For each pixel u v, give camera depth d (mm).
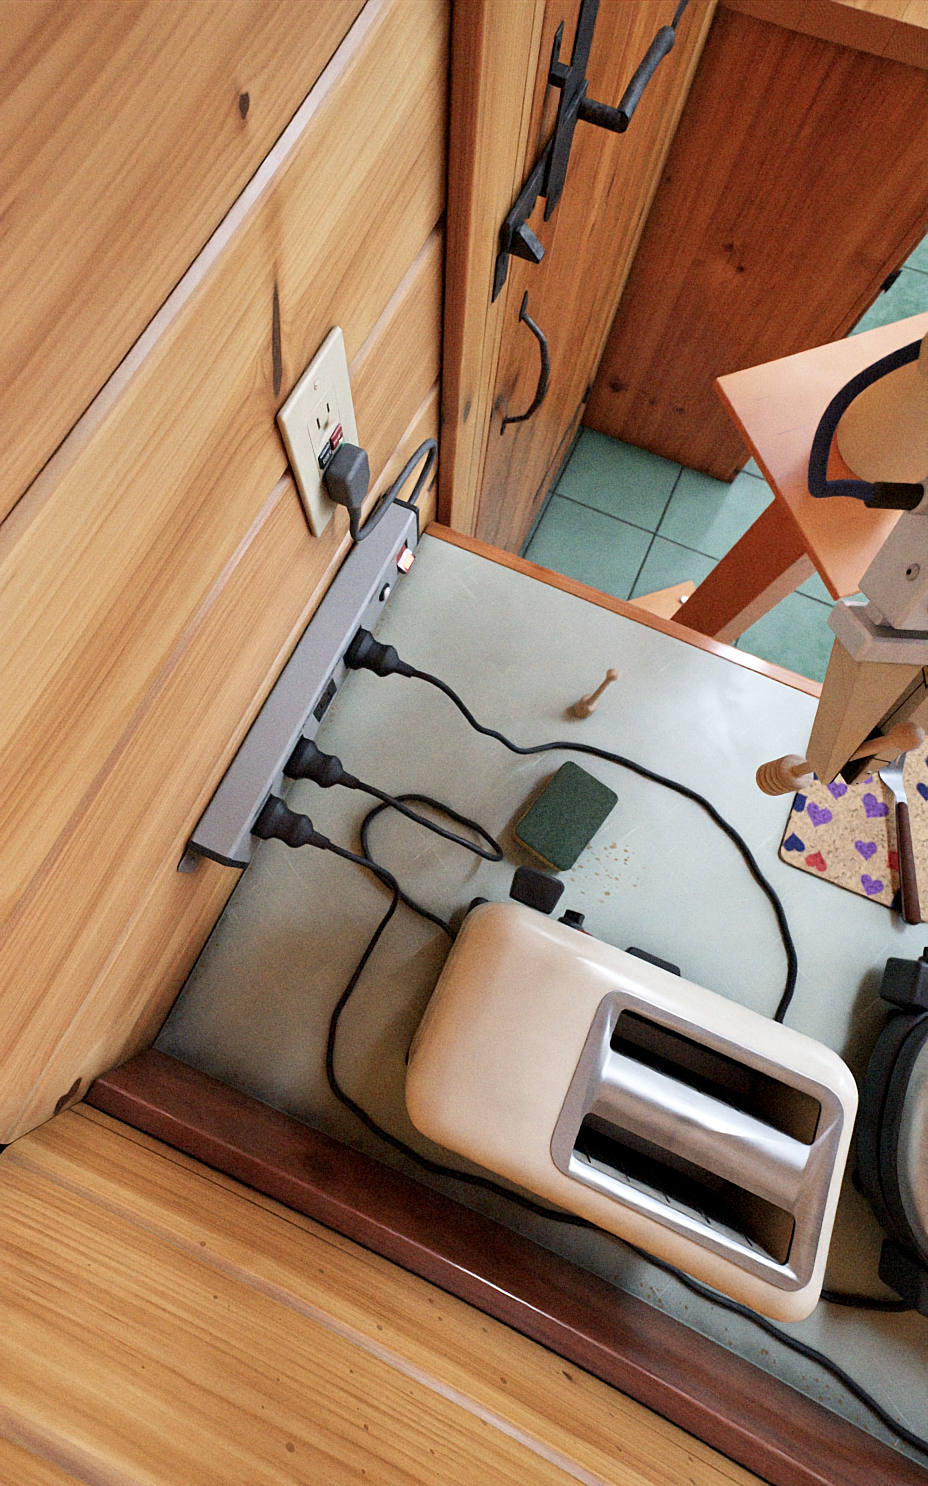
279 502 371
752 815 644
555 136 471
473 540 714
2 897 283
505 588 700
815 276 1266
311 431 359
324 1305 381
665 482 1803
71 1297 312
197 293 243
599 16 496
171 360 243
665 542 1753
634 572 1725
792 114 1083
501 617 691
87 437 223
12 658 231
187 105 208
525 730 659
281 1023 578
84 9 171
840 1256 549
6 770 252
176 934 512
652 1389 438
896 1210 496
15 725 246
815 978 606
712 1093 443
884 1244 522
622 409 1733
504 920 434
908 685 273
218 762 456
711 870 628
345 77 275
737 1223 411
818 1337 534
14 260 176
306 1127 549
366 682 666
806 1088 407
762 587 1040
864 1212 558
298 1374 328
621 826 637
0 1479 236
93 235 194
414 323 447
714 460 1758
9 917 301
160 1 188
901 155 1077
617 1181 389
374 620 546
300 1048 573
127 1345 301
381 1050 575
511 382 733
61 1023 389
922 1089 504
